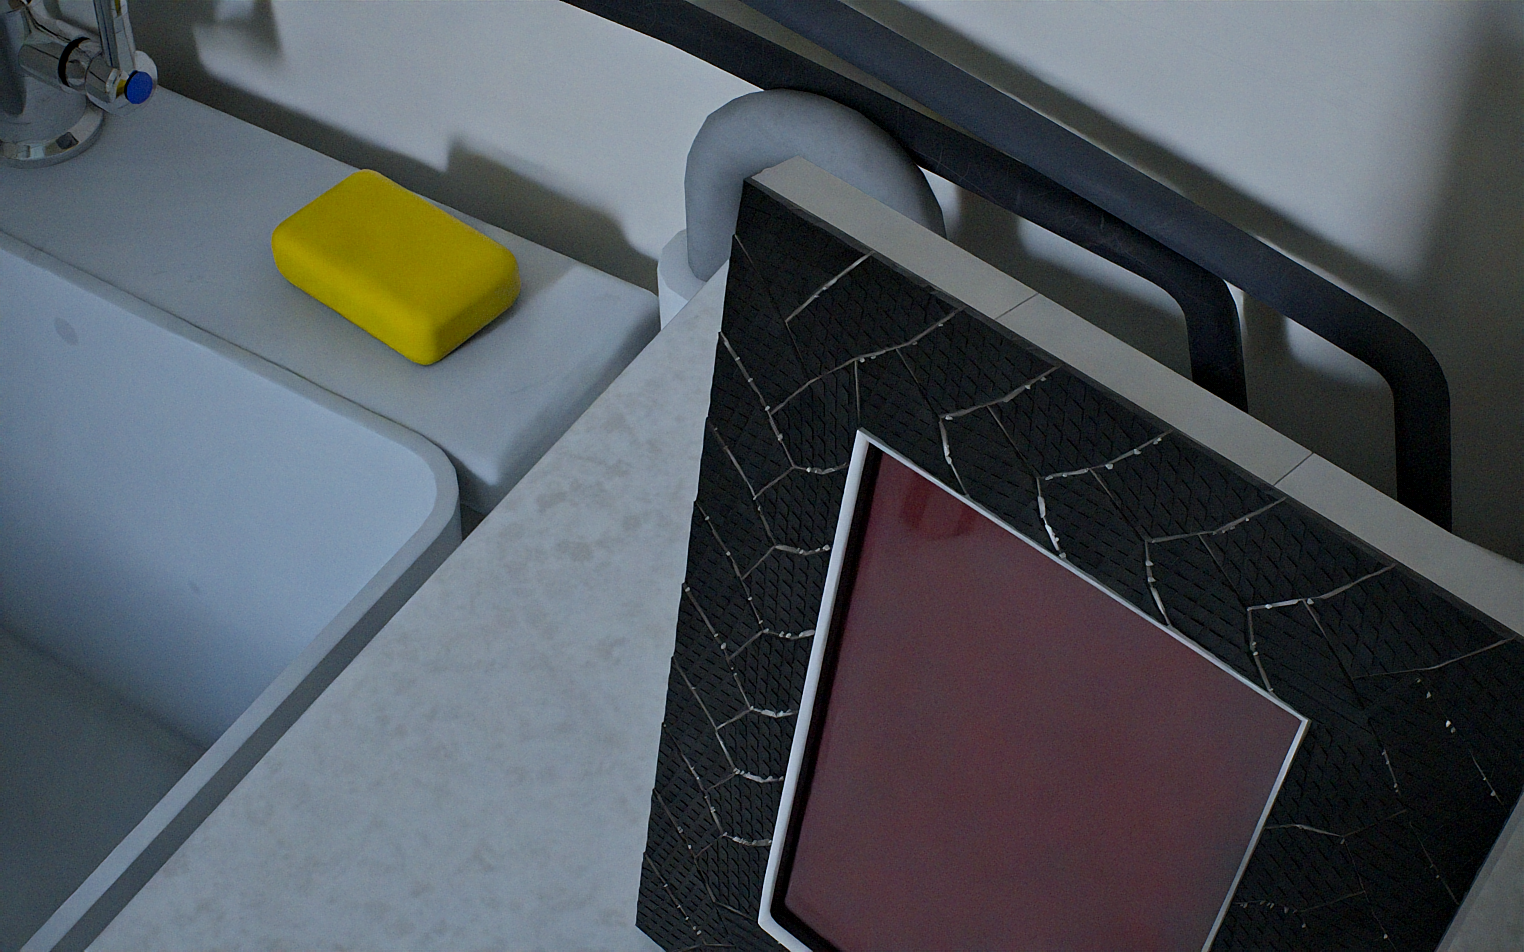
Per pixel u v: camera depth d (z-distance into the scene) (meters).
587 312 0.793
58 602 1.012
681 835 0.466
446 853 0.516
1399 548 0.309
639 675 0.553
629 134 0.791
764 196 0.365
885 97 0.672
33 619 1.044
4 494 0.969
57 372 0.863
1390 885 0.329
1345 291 0.616
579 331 0.786
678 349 0.637
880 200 0.658
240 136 0.870
